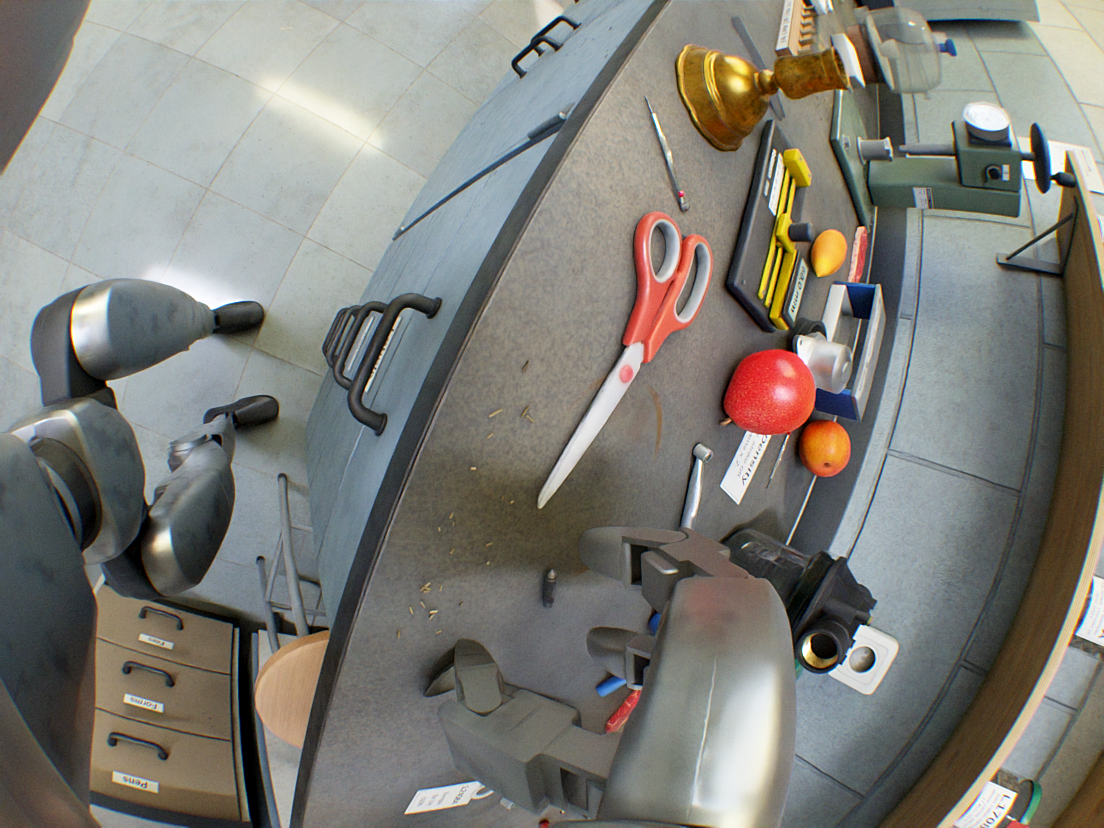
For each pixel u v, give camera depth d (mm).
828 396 422
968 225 415
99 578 580
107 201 451
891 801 247
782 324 310
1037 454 282
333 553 326
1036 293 303
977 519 341
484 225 317
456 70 857
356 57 696
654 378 267
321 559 357
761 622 80
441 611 213
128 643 465
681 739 59
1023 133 276
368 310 455
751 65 196
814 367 336
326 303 874
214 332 694
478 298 192
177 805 242
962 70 372
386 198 884
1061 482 226
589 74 298
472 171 461
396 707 209
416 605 202
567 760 73
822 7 296
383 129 816
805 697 437
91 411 169
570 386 227
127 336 216
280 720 417
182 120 504
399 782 226
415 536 193
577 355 225
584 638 298
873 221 480
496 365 198
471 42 844
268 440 862
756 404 283
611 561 168
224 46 478
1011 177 232
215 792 324
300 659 428
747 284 284
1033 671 137
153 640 530
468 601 222
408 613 201
